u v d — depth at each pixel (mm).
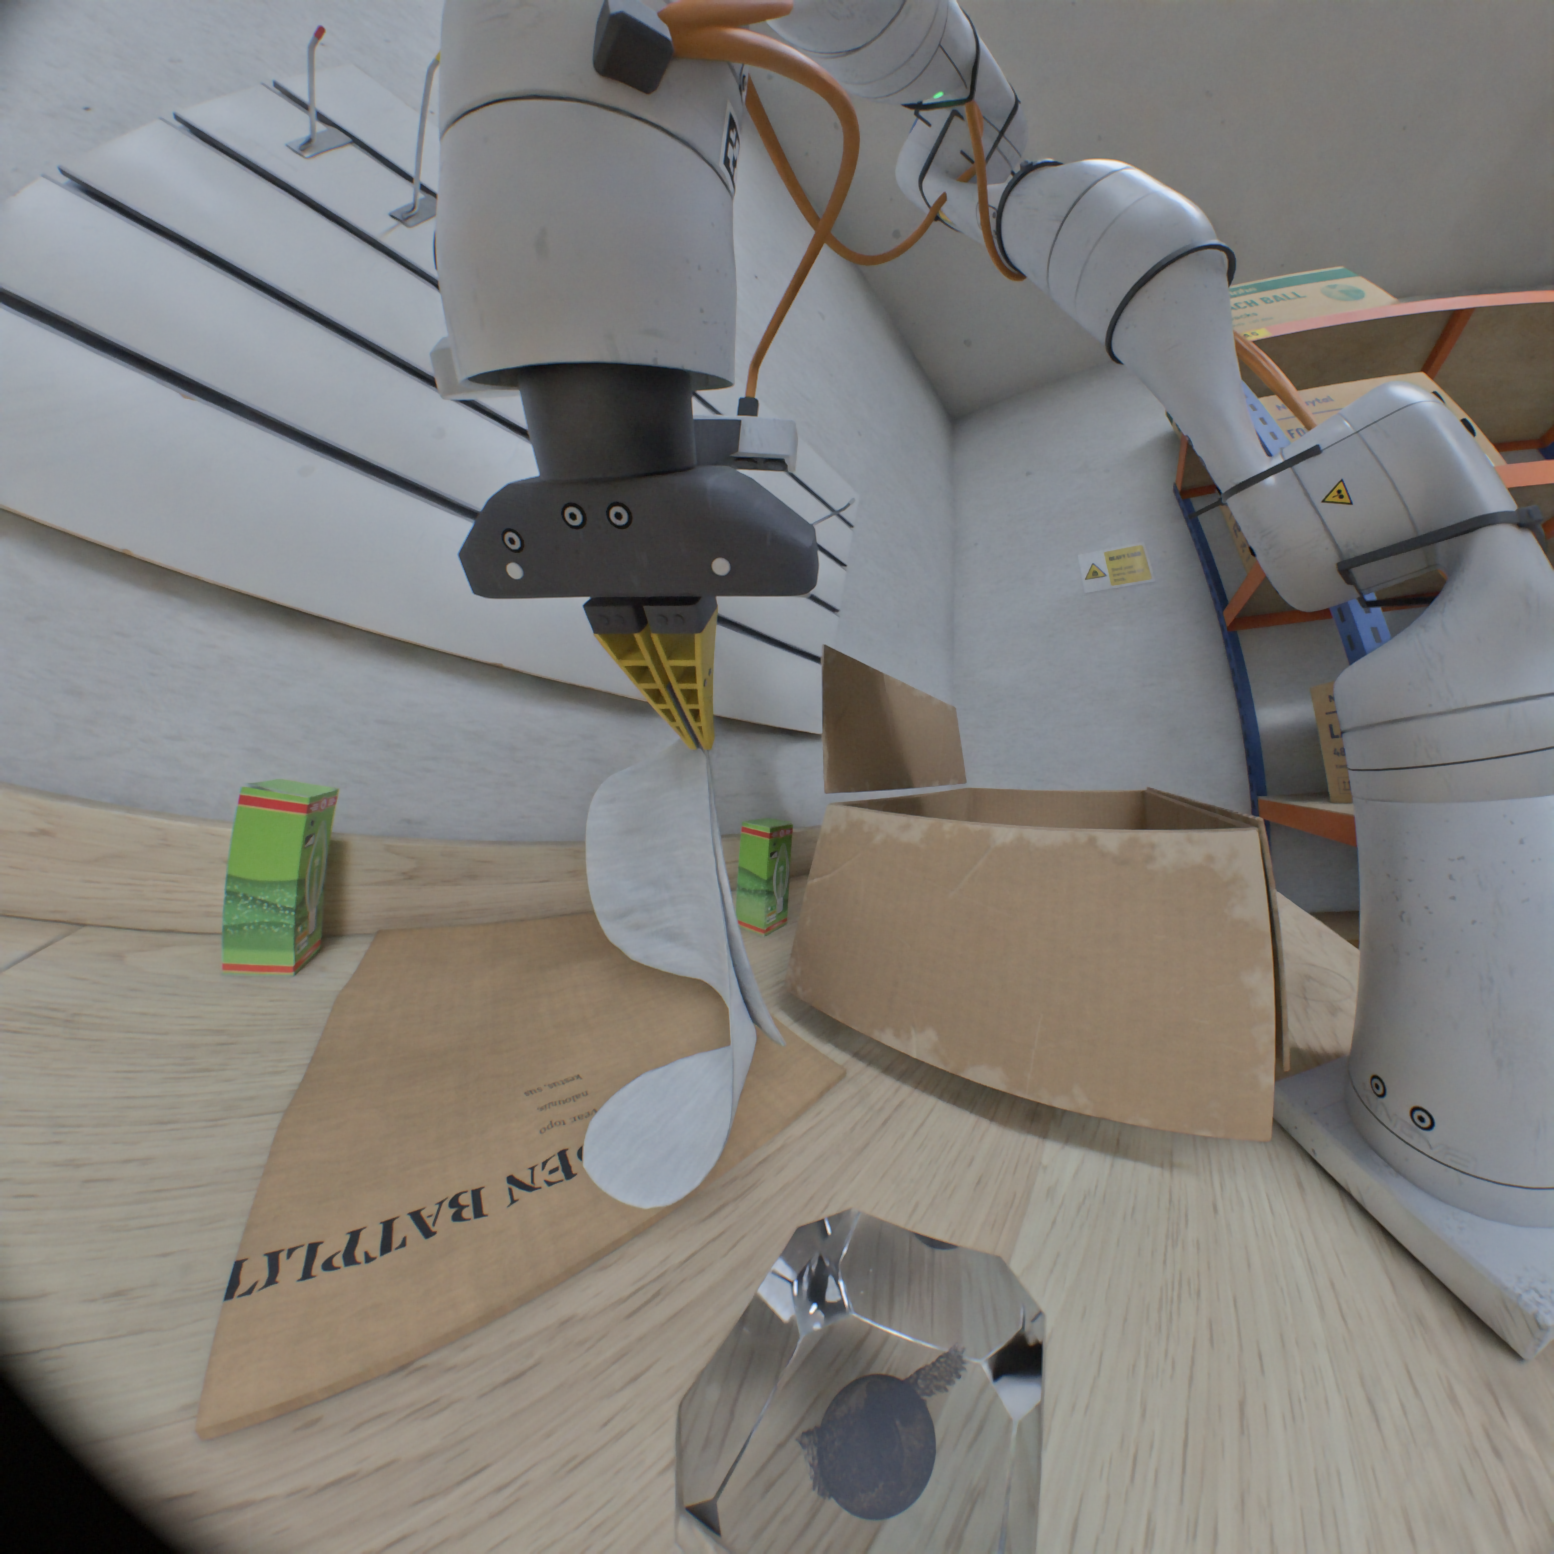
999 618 999
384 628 114
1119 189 85
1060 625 891
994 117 102
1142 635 765
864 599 675
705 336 57
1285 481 106
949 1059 101
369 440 90
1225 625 629
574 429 54
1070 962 108
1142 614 778
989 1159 73
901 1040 113
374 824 101
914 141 124
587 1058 83
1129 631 786
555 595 81
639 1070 88
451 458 142
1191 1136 66
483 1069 53
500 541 65
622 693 272
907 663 795
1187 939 93
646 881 134
